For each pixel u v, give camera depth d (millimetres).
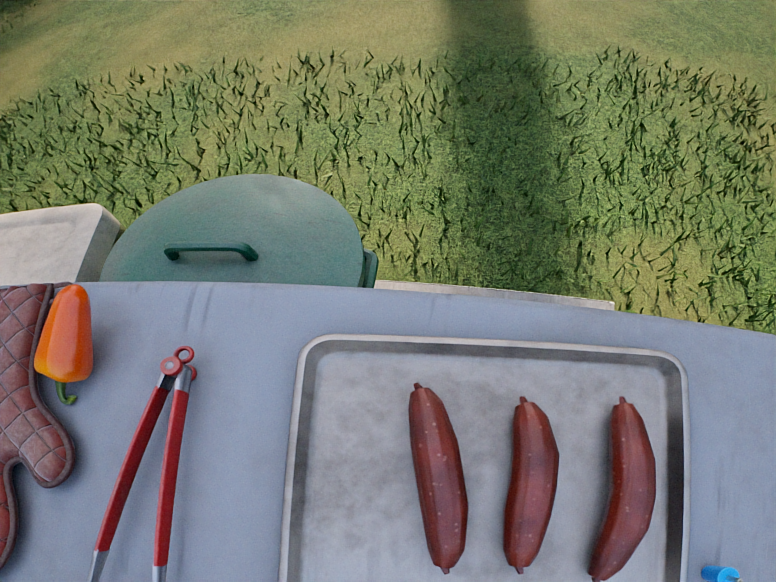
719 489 353
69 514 345
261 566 342
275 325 370
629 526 317
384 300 373
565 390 362
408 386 361
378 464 353
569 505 349
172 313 371
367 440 355
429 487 321
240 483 351
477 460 354
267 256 669
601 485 352
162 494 325
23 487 348
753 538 348
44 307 354
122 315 371
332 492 349
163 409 359
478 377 363
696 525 349
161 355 365
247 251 641
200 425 357
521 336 370
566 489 351
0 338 339
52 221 759
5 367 335
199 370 364
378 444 355
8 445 327
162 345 367
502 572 342
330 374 362
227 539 345
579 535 346
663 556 343
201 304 372
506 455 355
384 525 346
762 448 359
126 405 359
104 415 358
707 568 337
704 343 371
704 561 345
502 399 361
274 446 355
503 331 370
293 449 337
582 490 351
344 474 351
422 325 370
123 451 354
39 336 351
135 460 338
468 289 1159
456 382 362
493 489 351
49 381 362
